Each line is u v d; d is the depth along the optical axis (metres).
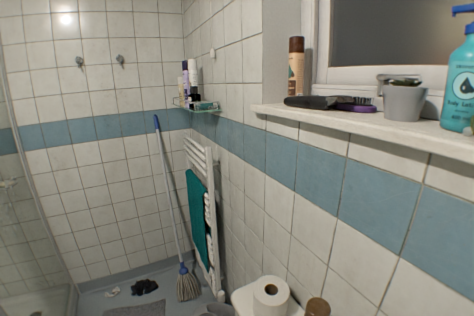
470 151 0.230
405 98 0.360
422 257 0.325
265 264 0.862
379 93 0.492
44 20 1.006
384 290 0.397
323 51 0.652
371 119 0.404
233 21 0.778
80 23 1.095
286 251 0.710
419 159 0.318
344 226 0.478
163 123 1.467
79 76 1.170
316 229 0.565
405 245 0.353
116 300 1.469
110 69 1.235
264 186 0.776
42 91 1.100
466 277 0.261
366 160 0.407
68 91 1.163
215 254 1.219
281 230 0.719
